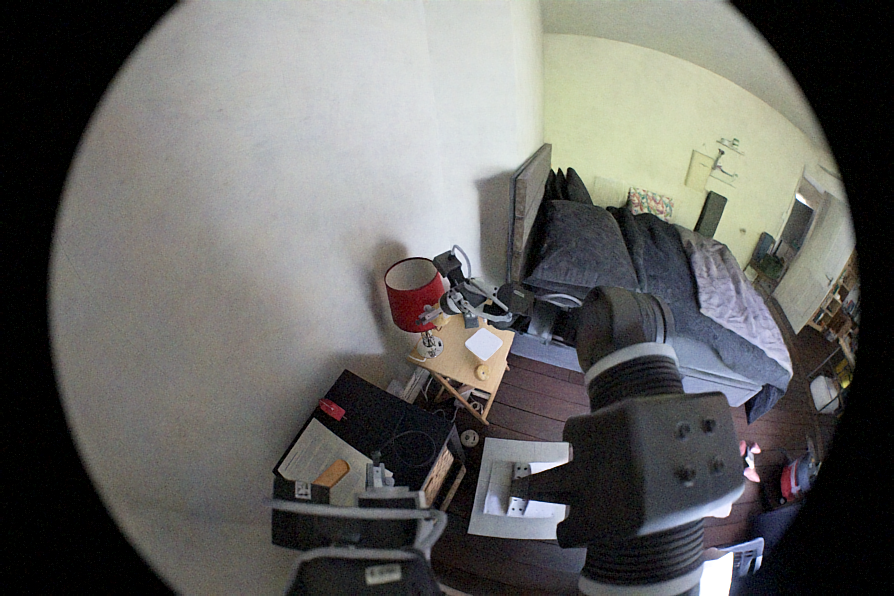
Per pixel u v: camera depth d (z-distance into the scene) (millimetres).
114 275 105
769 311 1252
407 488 166
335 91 416
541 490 302
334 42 320
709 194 1484
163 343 215
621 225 1439
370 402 594
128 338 138
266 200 387
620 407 122
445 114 826
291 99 327
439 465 564
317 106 396
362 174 627
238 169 298
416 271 781
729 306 749
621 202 2227
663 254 1159
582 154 2143
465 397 1317
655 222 1443
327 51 323
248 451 405
